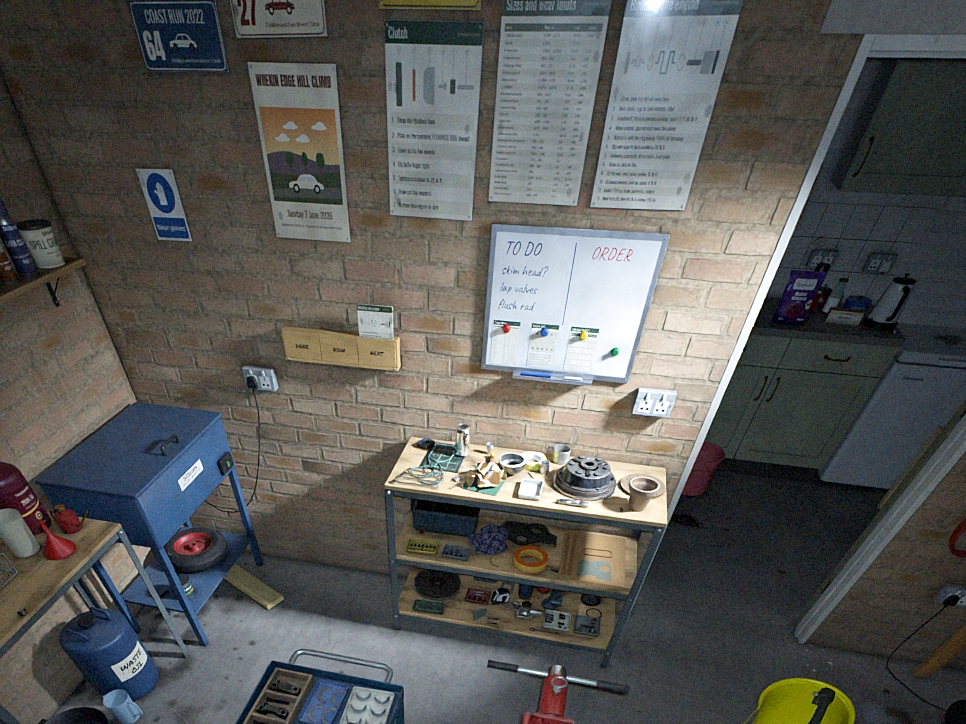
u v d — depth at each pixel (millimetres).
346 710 1625
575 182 1697
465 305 2038
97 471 2254
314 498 2915
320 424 2567
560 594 2807
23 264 1923
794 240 3247
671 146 1586
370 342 2179
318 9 1547
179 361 2492
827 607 2662
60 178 2037
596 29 1453
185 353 2456
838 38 1375
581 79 1529
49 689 2552
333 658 1721
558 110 1586
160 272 2211
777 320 3179
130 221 2094
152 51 1700
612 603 2858
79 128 1904
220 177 1915
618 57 1481
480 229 1850
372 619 2995
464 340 2132
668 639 2891
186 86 1749
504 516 2712
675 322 1919
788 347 3214
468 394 2290
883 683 2700
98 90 1811
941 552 2317
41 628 2442
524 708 2615
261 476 2886
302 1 1543
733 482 3820
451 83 1596
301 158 1815
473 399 2302
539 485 2232
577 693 2670
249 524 3049
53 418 2287
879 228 3121
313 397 2471
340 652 2845
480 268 1938
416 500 2750
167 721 2580
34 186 2019
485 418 2353
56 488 2220
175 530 2426
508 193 1756
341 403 2460
